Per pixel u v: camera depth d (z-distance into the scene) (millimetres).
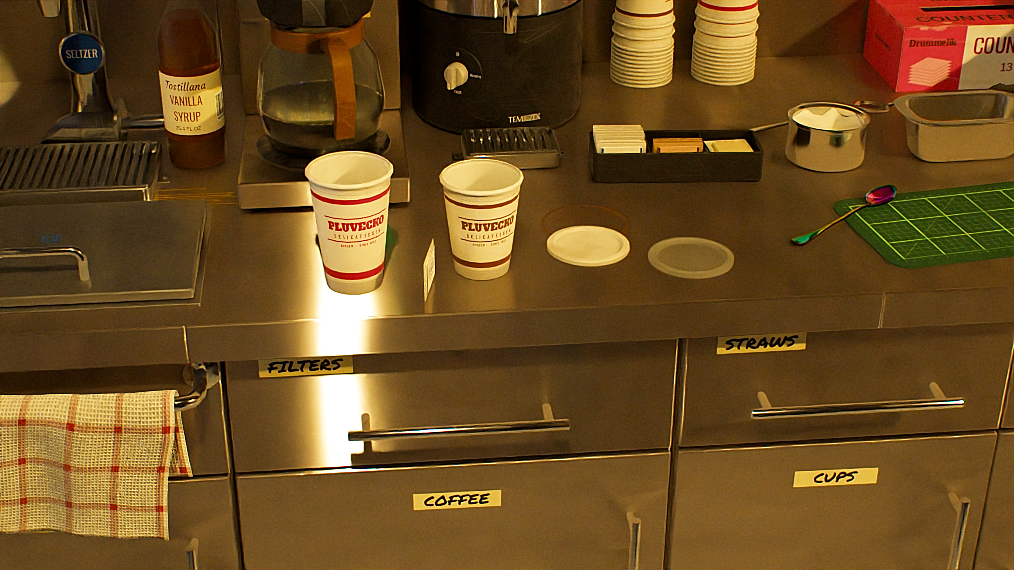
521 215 1804
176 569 1749
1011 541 1864
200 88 1861
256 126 1923
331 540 1753
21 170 1852
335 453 1697
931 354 1720
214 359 1589
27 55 2168
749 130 1935
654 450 1750
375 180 1562
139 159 1932
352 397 1665
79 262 1613
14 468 1578
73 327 1566
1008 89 2096
